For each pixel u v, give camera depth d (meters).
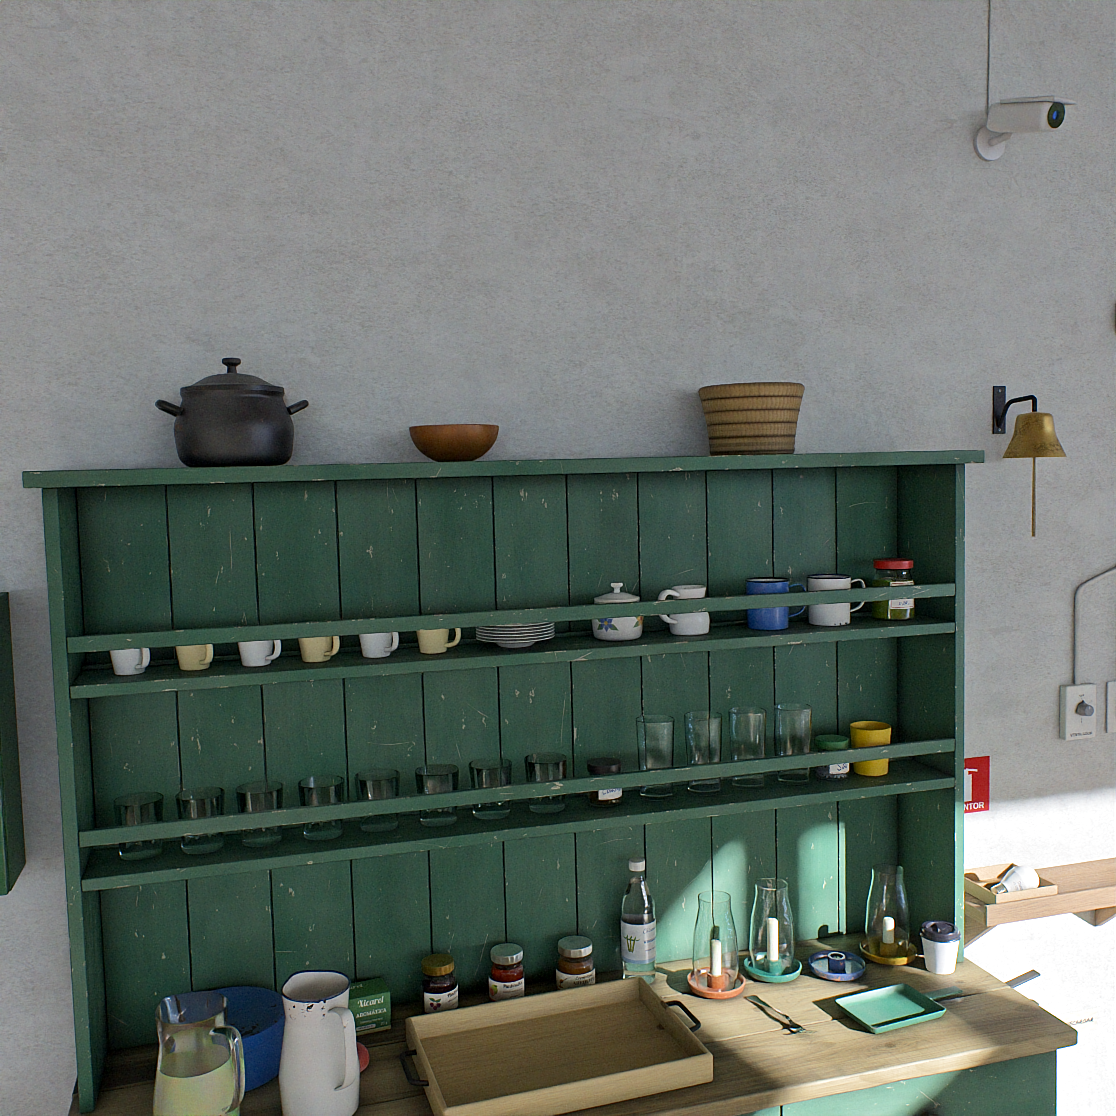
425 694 2.020
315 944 1.994
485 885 2.076
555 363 2.060
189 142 1.858
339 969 2.009
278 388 1.772
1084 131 2.350
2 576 1.822
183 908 1.925
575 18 2.027
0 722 1.719
